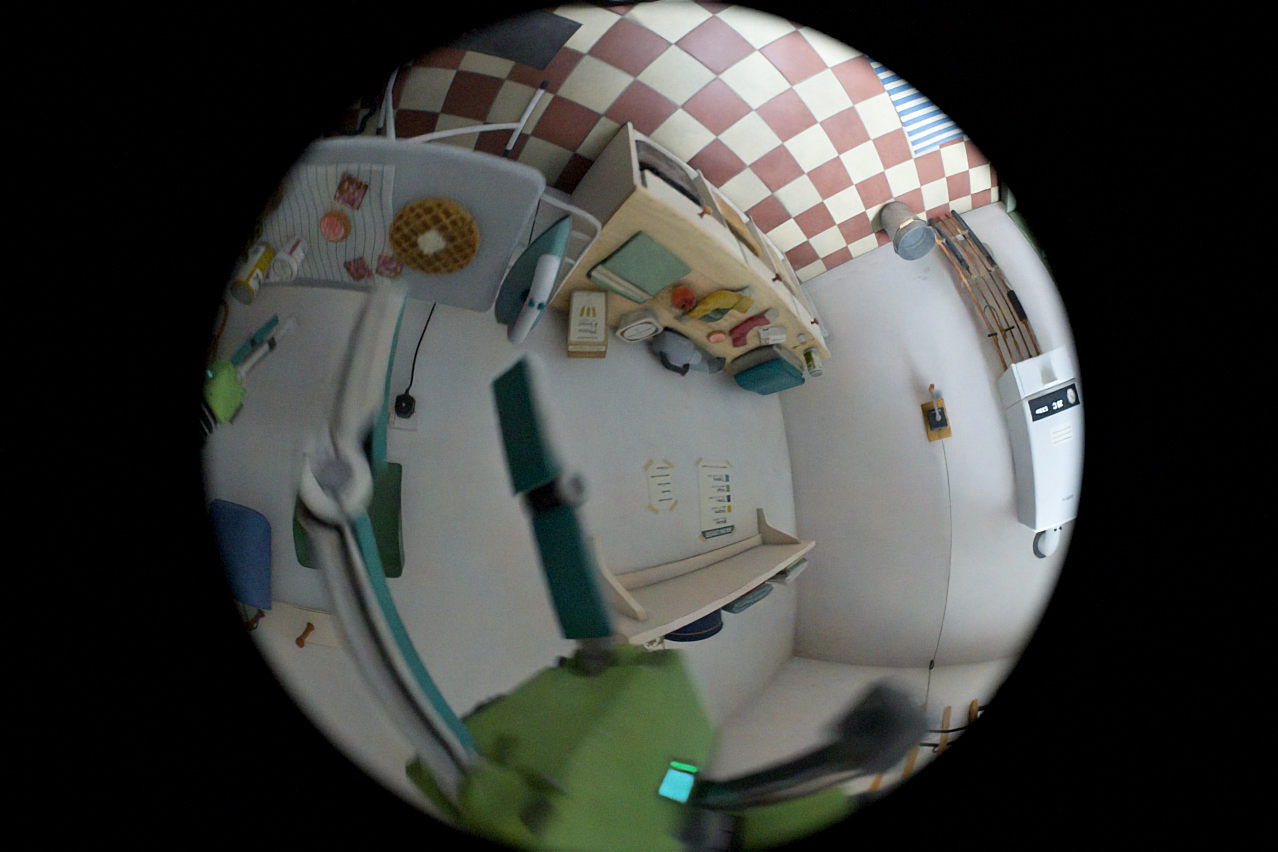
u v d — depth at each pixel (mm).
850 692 719
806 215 995
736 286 705
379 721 190
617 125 618
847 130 451
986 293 544
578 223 710
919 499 913
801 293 1202
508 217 325
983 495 615
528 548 591
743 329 890
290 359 277
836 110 377
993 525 533
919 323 930
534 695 60
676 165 726
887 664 768
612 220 484
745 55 260
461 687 373
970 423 713
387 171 158
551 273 383
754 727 717
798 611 1325
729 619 951
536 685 67
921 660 614
